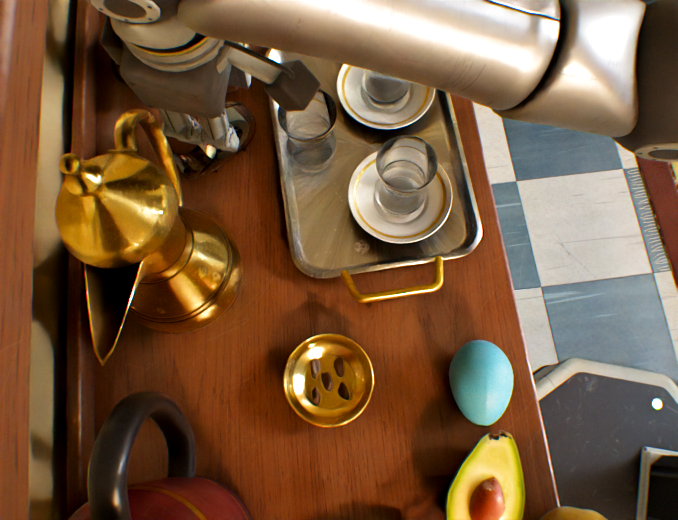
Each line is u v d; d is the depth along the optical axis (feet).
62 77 2.134
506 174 5.188
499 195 5.128
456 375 1.750
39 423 1.681
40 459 1.656
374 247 2.020
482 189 2.092
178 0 0.845
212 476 1.809
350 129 2.161
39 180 1.868
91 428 1.826
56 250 1.934
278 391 1.885
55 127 2.031
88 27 2.202
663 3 1.049
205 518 1.319
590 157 5.230
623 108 1.031
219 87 1.209
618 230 5.018
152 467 1.819
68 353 1.815
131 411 1.247
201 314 1.785
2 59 0.465
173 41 0.967
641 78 1.030
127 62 1.109
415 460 1.817
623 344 4.721
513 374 1.894
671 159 1.157
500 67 0.976
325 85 2.218
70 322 1.844
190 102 1.190
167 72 1.112
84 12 2.209
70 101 2.187
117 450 1.158
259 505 1.783
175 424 1.549
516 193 5.132
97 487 1.128
